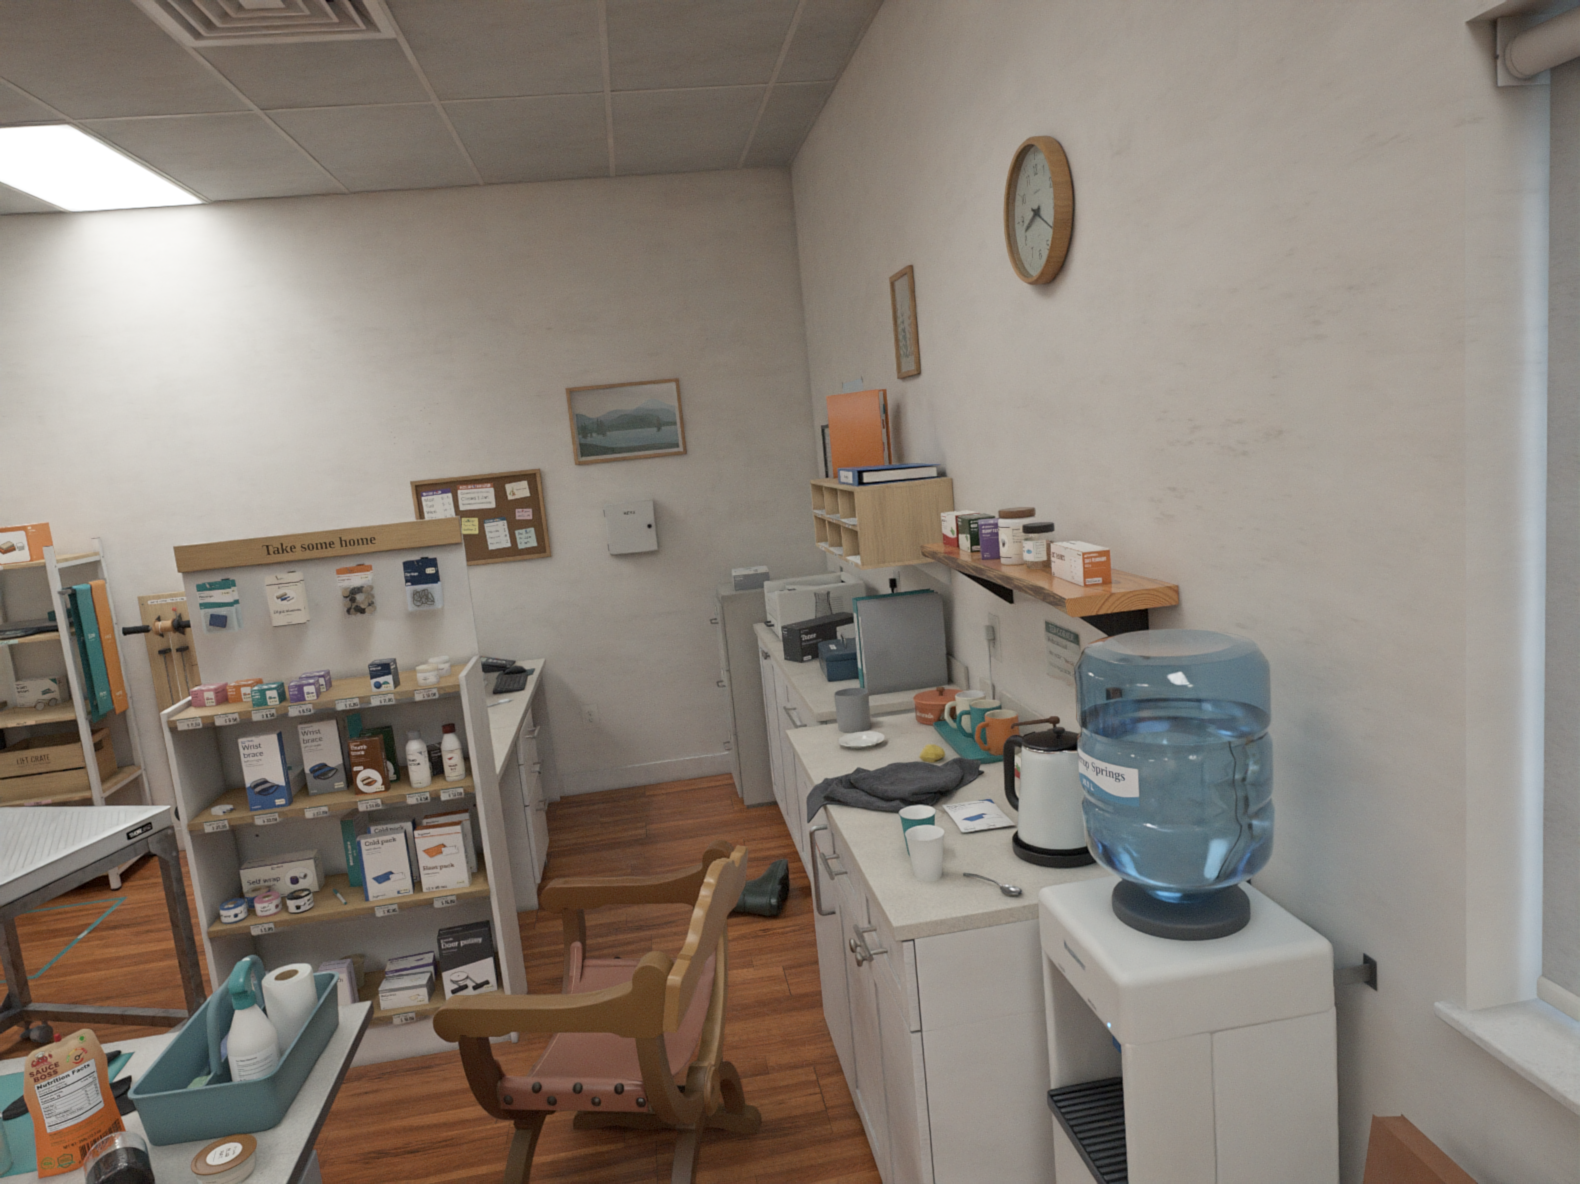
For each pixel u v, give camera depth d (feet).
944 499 10.267
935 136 9.556
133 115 11.842
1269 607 5.264
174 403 16.020
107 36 9.756
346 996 10.140
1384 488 4.357
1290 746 5.225
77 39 9.757
